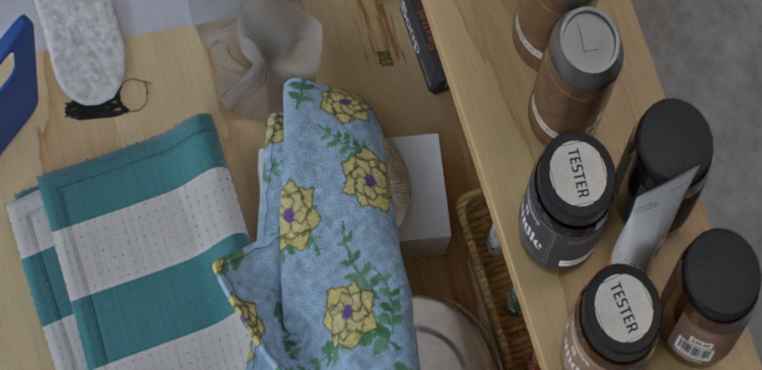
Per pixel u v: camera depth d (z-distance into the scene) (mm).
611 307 1737
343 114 2009
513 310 2000
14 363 1943
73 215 1978
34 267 1960
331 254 1945
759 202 2933
